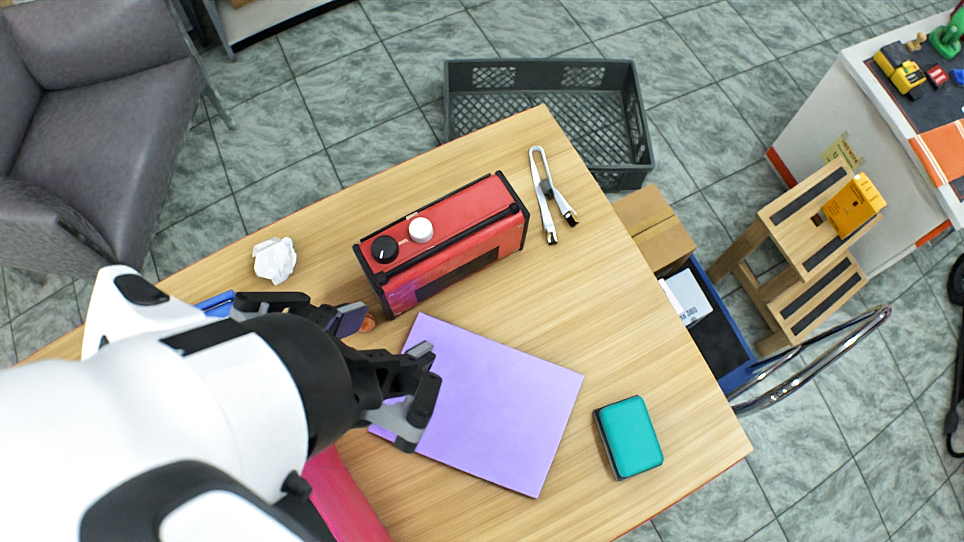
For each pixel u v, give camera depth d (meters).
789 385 0.866
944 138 1.325
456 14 2.144
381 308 0.826
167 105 1.493
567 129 1.988
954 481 1.612
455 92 2.014
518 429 0.769
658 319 0.833
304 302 0.378
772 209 1.429
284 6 2.016
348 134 1.959
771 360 1.417
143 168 1.429
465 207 0.749
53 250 1.211
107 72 1.428
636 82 1.860
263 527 0.151
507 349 0.803
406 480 0.752
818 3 2.285
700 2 2.224
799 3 2.272
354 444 0.765
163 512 0.131
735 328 1.610
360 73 2.043
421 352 0.394
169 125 1.504
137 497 0.133
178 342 0.206
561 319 0.829
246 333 0.237
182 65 1.535
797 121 1.739
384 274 0.705
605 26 2.149
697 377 0.807
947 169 1.290
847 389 1.723
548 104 2.019
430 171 0.896
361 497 0.706
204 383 0.196
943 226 1.336
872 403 1.708
